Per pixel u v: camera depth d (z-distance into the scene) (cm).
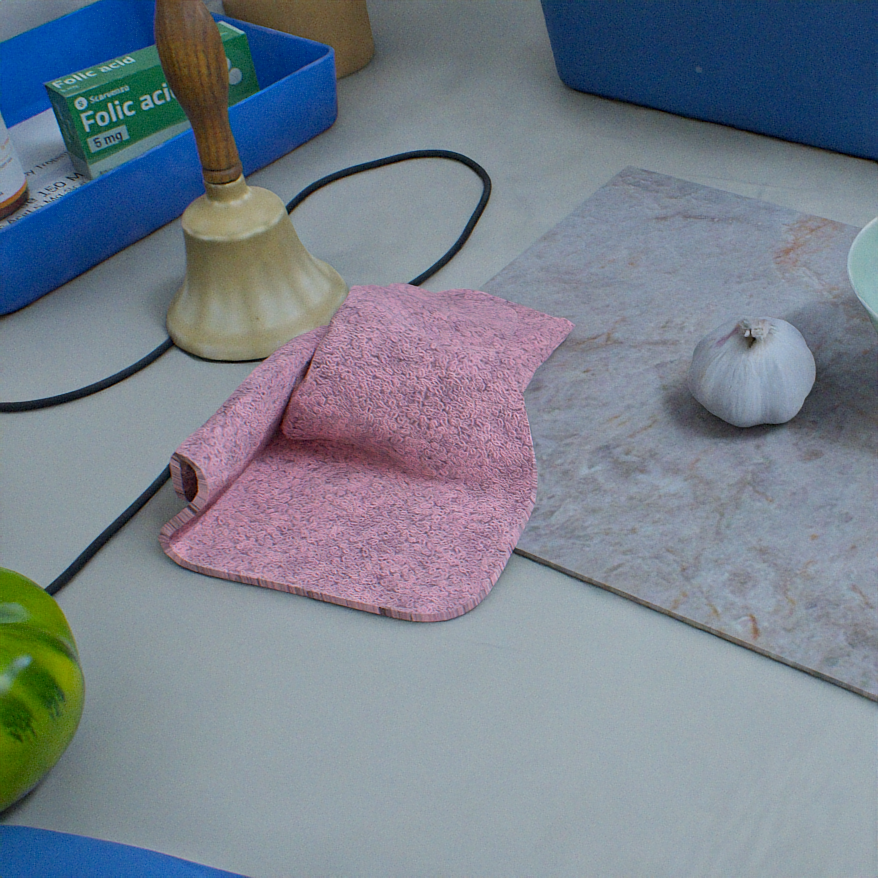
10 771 39.7
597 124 77.9
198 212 59.4
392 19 89.5
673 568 50.1
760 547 50.9
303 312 61.4
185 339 60.9
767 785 43.2
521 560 51.0
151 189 67.6
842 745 44.4
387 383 51.3
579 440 55.8
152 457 55.8
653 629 48.3
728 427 56.4
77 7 84.6
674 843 41.6
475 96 80.8
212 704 45.9
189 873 34.0
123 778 43.7
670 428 56.3
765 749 44.3
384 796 43.0
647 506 52.7
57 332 62.6
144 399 58.7
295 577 49.8
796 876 40.7
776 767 43.7
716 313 62.7
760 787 43.2
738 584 49.5
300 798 43.0
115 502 53.7
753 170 73.6
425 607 48.6
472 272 66.2
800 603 48.7
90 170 71.8
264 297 60.4
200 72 55.0
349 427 52.0
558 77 82.6
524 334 59.1
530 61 84.4
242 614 49.1
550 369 59.5
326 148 76.0
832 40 70.0
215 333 60.4
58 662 40.9
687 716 45.3
